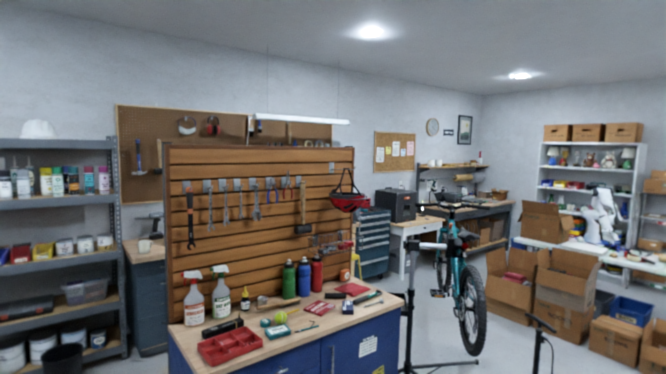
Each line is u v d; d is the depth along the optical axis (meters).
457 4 2.460
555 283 3.415
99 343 2.871
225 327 1.712
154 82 3.288
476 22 2.805
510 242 6.363
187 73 3.455
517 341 3.377
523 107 6.074
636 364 3.007
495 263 4.088
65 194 2.723
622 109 5.023
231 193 1.918
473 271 2.021
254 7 2.598
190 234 1.734
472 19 2.741
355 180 4.930
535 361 2.457
